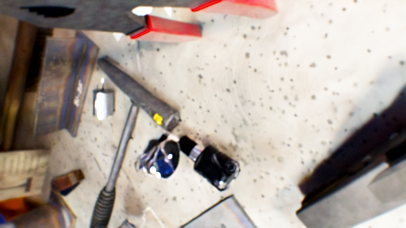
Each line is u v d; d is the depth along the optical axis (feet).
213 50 0.762
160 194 1.005
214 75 0.776
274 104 0.693
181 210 0.960
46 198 1.661
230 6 0.486
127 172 1.093
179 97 0.863
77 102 1.172
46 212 1.428
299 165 0.685
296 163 0.689
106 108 1.003
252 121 0.737
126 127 0.962
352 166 0.574
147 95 0.875
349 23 0.557
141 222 1.034
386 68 0.534
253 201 0.784
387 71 0.534
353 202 0.503
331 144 0.630
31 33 1.130
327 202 0.542
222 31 0.735
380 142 0.567
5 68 1.653
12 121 1.444
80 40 1.028
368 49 0.544
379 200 0.468
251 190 0.780
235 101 0.755
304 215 0.592
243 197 0.801
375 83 0.551
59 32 1.194
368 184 0.474
